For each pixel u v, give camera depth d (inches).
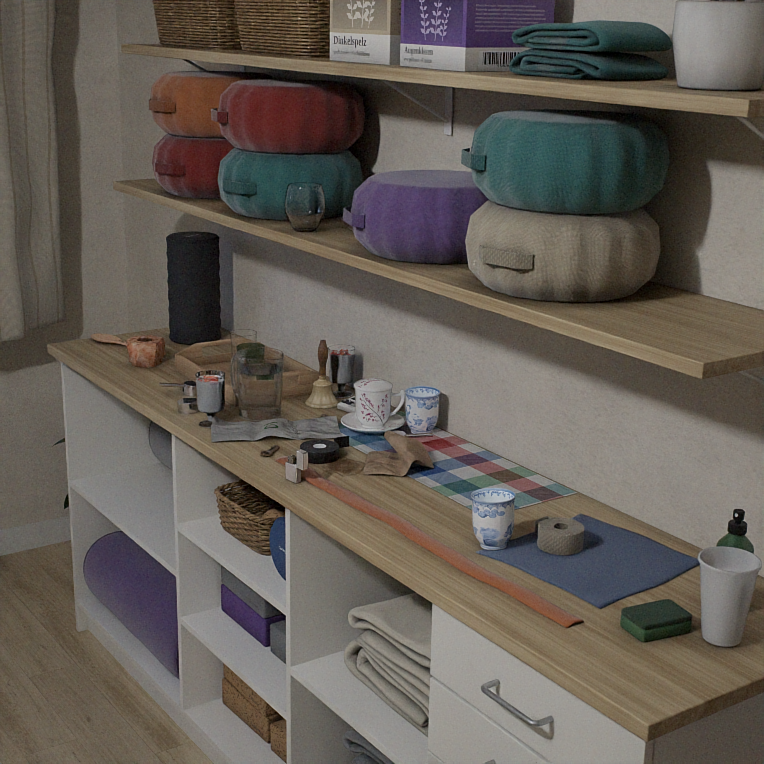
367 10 96.70
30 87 148.35
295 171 109.45
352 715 97.34
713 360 69.70
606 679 71.73
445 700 84.12
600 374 95.74
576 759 73.49
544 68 82.86
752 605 81.01
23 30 146.11
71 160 161.39
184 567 121.20
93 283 167.30
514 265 80.79
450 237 91.98
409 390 112.39
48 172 152.75
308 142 109.00
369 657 101.19
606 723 70.77
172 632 127.35
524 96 98.14
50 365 166.77
